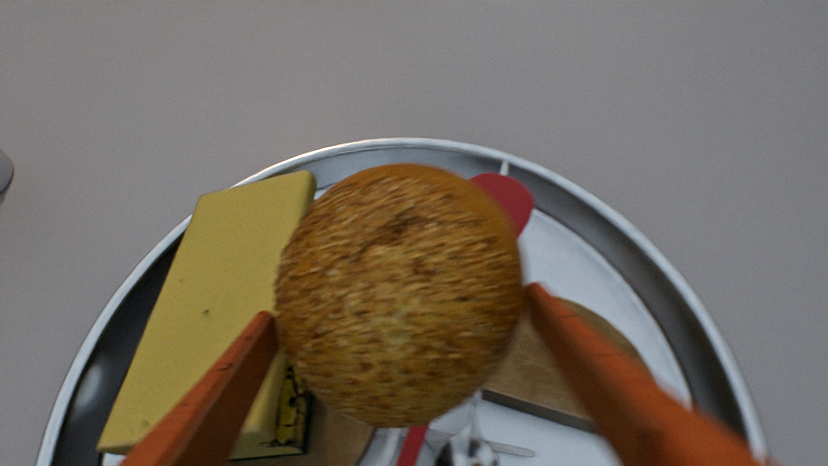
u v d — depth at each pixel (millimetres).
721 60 410
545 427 254
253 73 389
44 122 357
